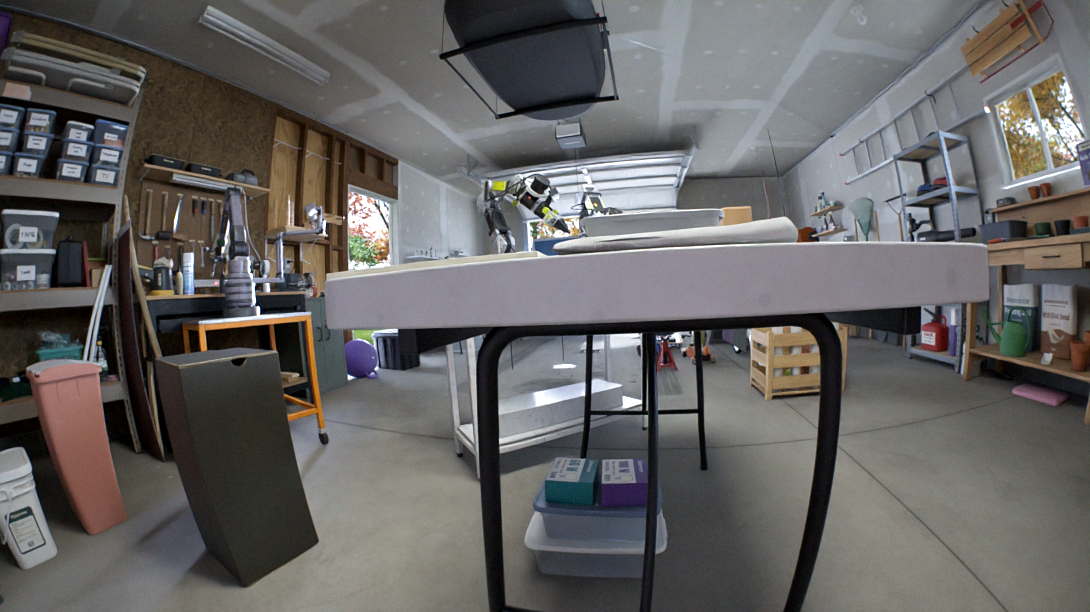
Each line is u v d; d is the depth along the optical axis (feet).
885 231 9.028
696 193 19.460
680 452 4.668
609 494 2.446
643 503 2.401
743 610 1.786
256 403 2.462
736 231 0.690
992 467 1.785
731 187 18.843
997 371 3.873
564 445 5.353
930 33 3.876
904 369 6.130
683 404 6.718
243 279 4.813
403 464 4.794
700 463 4.089
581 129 11.755
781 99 9.509
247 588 1.921
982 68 2.784
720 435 5.016
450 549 2.928
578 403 5.172
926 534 1.629
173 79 4.929
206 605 1.548
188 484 2.094
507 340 1.262
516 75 6.404
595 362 11.699
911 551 1.563
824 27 5.489
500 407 4.870
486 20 4.661
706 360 9.820
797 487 3.173
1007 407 2.608
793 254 0.623
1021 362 2.623
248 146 7.597
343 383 9.611
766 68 7.919
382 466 4.697
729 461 4.152
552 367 11.363
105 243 4.011
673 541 2.803
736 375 8.345
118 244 3.627
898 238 8.313
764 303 0.646
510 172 15.459
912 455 2.880
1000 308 3.855
